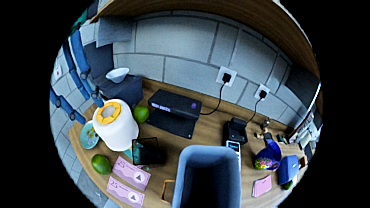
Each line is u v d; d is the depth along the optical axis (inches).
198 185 7.20
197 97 18.77
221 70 14.36
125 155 8.37
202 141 12.70
